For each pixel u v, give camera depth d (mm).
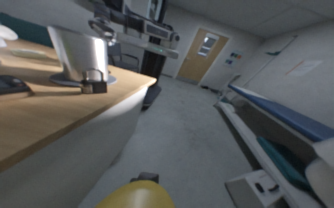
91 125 191
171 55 756
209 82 2894
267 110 780
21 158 91
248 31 2031
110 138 318
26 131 101
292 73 1243
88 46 178
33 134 101
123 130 411
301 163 666
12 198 117
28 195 135
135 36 726
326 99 867
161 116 1020
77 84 200
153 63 1025
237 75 2456
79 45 170
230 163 735
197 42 2296
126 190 227
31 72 201
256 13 1433
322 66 1002
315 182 157
